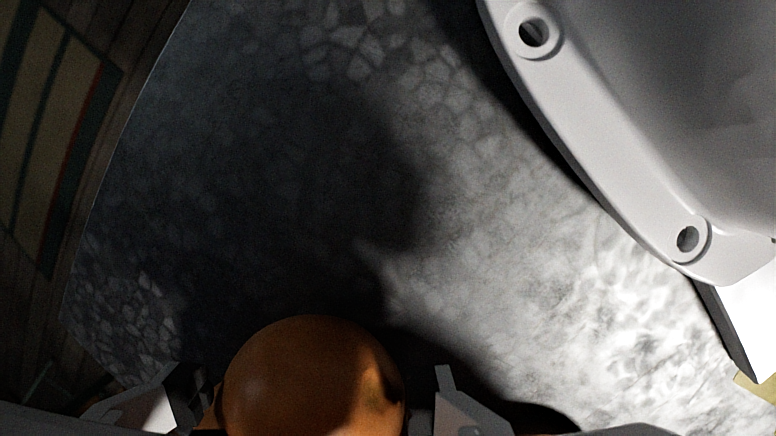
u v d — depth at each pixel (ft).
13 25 3.542
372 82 0.403
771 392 0.402
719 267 0.299
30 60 3.653
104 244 0.562
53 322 5.108
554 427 0.486
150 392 0.349
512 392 0.494
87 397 1.784
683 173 0.262
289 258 0.495
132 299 0.586
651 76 0.213
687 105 0.197
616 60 0.239
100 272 0.585
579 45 0.269
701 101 0.183
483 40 0.363
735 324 0.336
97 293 0.604
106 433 0.244
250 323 0.544
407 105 0.404
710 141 0.199
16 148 4.139
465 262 0.448
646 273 0.402
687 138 0.220
